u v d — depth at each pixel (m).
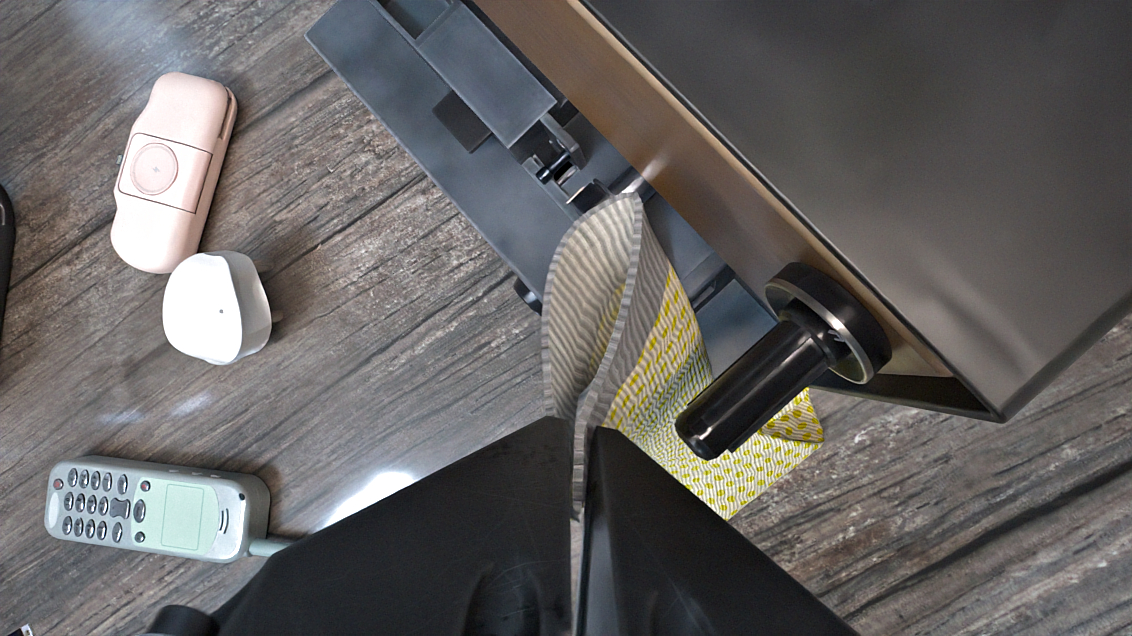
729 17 0.120
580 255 0.140
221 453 0.392
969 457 0.325
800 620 0.074
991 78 0.113
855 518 0.332
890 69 0.115
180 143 0.379
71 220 0.419
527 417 0.363
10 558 0.411
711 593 0.075
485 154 0.268
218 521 0.364
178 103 0.377
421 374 0.374
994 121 0.112
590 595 0.086
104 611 0.399
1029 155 0.111
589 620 0.083
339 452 0.380
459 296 0.373
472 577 0.069
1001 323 0.110
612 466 0.100
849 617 0.330
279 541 0.383
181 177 0.376
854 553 0.331
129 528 0.373
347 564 0.067
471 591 0.067
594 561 0.088
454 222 0.376
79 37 0.426
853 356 0.138
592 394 0.110
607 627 0.072
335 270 0.387
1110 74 0.110
